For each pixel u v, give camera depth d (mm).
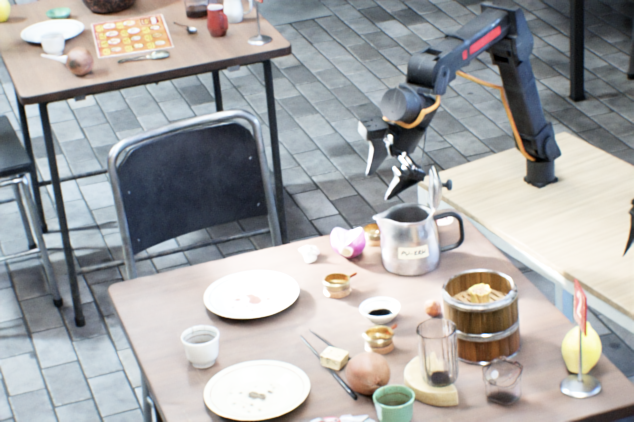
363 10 6581
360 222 4746
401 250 2854
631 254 2893
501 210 3104
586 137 5192
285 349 2673
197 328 2659
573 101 5485
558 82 5661
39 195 4789
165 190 3443
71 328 4288
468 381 2535
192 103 5760
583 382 2484
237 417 2460
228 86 5886
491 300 2607
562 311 3605
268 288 2869
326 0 6742
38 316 4368
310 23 6481
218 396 2532
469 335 2551
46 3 4582
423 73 2787
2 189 5189
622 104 5424
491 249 2948
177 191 3460
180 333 2752
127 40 4216
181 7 4446
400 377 2563
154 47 4147
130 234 3405
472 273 2634
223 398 2534
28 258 4703
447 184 2846
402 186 2855
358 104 5623
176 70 3994
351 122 5469
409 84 2805
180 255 4642
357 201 4882
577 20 5335
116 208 3374
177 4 4474
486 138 5255
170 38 4203
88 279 4545
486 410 2454
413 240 2844
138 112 5720
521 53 2955
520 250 2981
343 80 5846
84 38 4264
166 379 2615
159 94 5869
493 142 5213
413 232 2841
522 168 3277
